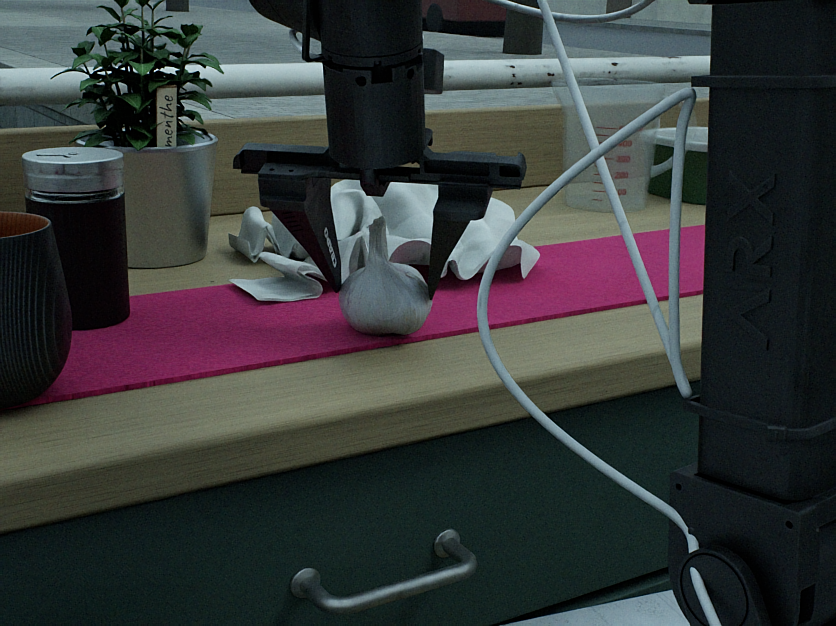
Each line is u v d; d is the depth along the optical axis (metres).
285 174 0.656
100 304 0.711
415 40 0.612
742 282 0.423
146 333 0.710
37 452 0.542
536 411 0.464
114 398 0.612
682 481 0.455
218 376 0.650
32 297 0.561
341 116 0.627
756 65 0.404
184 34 0.862
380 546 0.662
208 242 0.964
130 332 0.711
